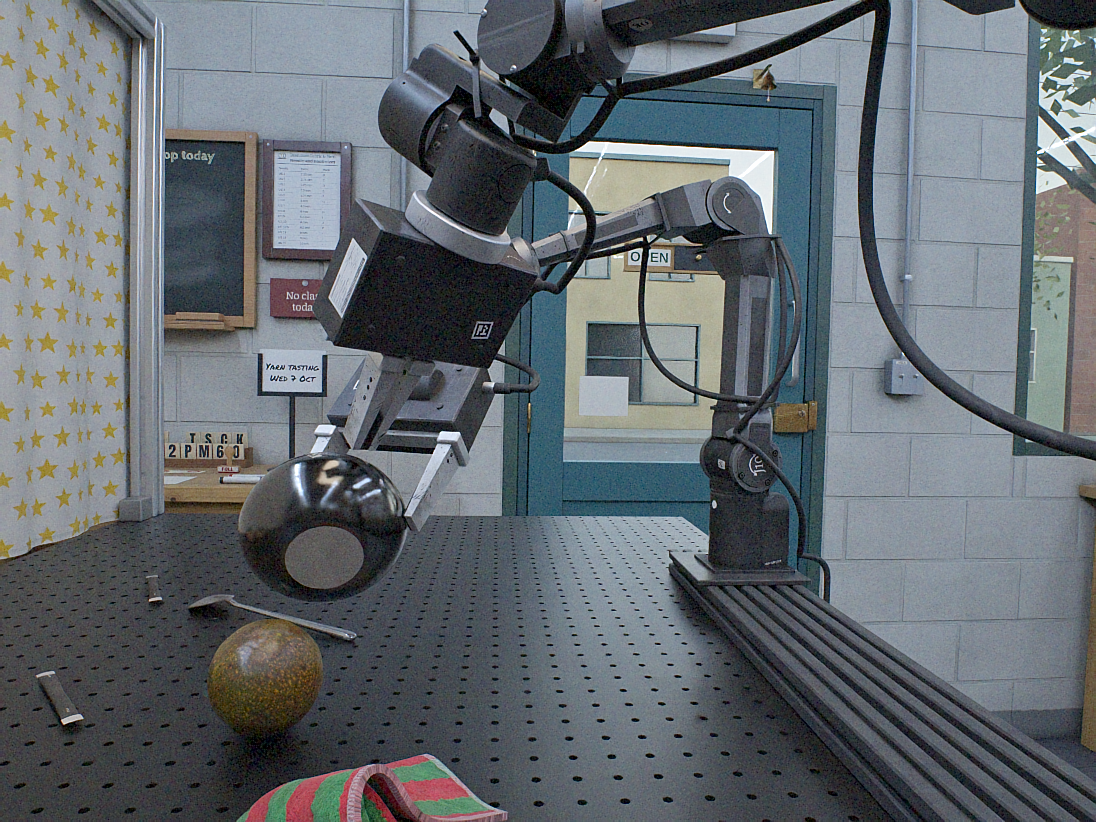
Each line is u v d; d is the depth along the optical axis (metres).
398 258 0.431
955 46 2.198
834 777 0.441
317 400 2.083
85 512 1.082
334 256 0.454
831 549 2.236
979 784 0.382
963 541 2.276
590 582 0.872
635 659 0.630
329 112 2.049
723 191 0.755
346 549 0.518
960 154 2.215
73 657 0.599
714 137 2.147
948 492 2.261
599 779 0.436
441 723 0.503
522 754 0.463
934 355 2.238
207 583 0.828
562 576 0.896
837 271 2.198
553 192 2.114
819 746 0.480
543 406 2.140
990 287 2.243
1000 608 2.295
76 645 0.626
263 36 2.024
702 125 2.143
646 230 0.758
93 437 1.119
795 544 2.226
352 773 0.318
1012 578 2.294
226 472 1.869
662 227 0.765
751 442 0.772
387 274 0.435
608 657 0.633
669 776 0.440
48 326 0.984
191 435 2.000
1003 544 2.287
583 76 0.419
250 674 0.433
